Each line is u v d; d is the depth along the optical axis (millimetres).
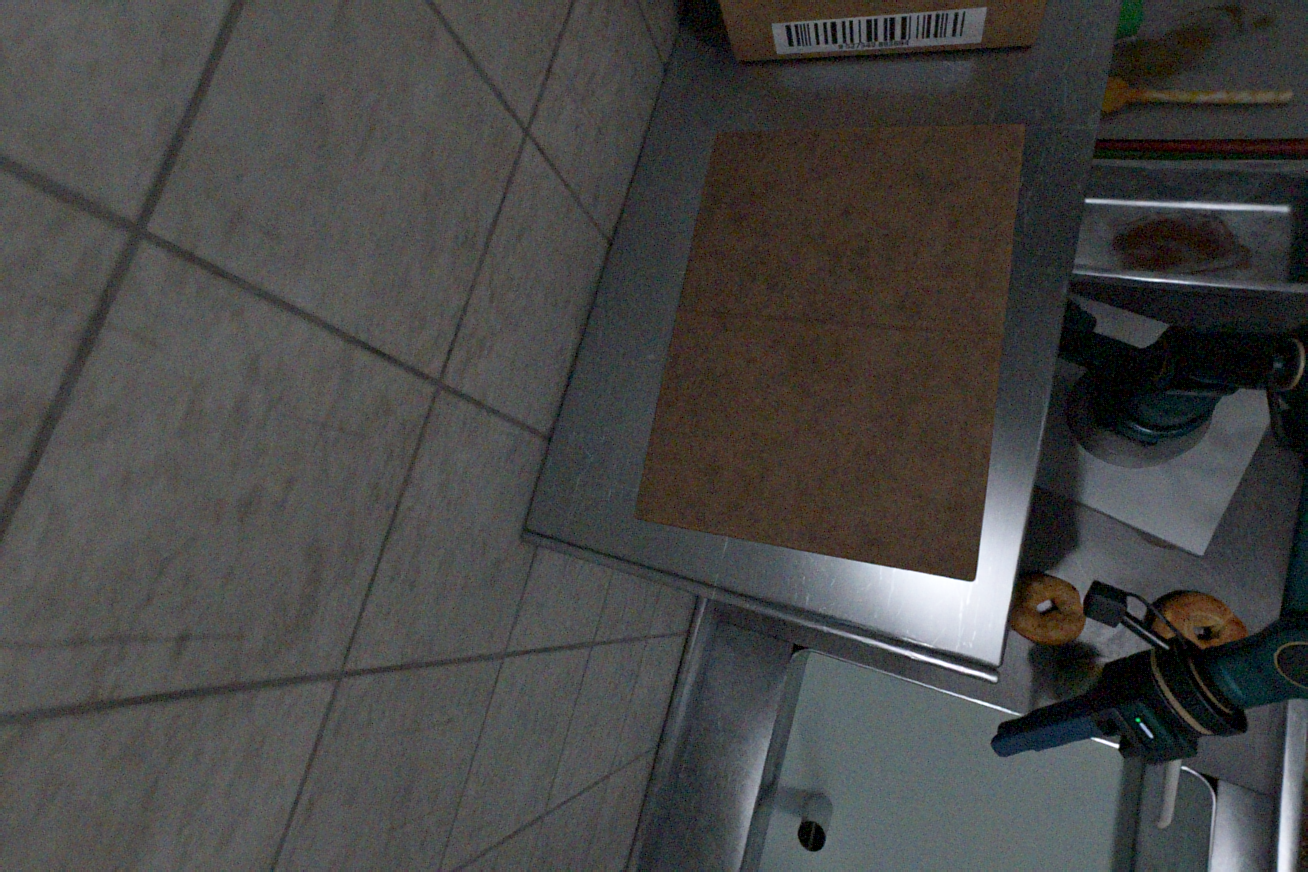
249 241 235
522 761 512
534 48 359
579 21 392
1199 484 820
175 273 215
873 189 416
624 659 681
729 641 963
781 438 395
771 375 406
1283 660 435
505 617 448
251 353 244
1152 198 927
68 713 213
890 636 356
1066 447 877
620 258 471
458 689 412
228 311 233
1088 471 861
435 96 301
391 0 270
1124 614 500
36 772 208
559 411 461
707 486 401
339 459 291
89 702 217
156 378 215
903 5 405
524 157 370
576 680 578
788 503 383
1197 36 925
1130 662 534
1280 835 724
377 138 277
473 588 406
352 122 264
